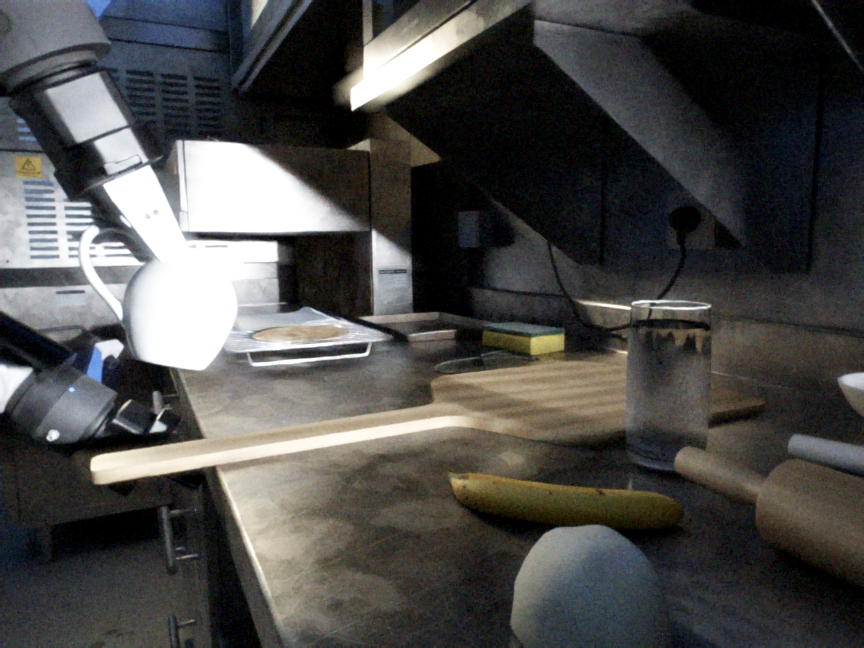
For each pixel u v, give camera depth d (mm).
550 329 1071
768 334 813
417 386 829
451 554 384
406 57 800
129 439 703
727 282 893
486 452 568
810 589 342
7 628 1783
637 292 1053
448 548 391
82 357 2087
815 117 757
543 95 918
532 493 415
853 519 326
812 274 781
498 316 1413
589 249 1144
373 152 1516
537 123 1065
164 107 2106
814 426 635
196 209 1355
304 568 369
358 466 536
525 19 601
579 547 293
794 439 531
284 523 429
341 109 2395
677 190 962
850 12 534
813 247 777
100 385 719
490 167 1034
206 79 2154
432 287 1756
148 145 401
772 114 759
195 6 2117
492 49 694
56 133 385
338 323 1209
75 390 689
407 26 834
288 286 2363
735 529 413
